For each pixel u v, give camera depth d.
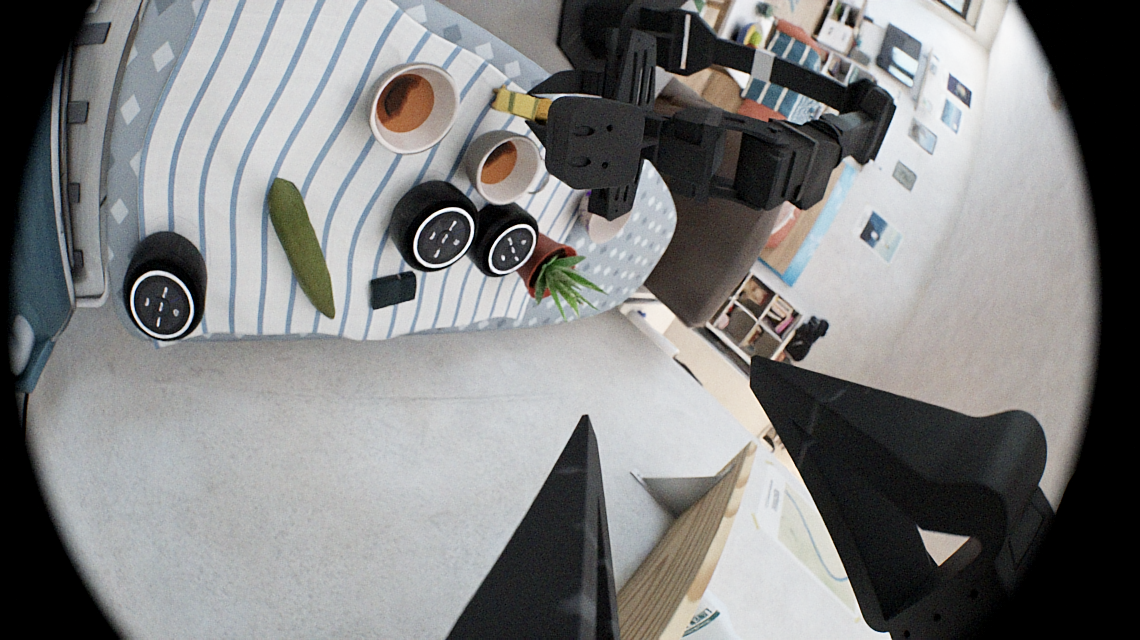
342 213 0.293
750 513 0.614
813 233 3.135
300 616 0.154
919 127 2.111
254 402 0.297
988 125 1.207
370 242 0.336
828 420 0.051
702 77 1.945
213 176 0.177
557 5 0.389
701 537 0.305
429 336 0.604
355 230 0.315
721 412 1.011
